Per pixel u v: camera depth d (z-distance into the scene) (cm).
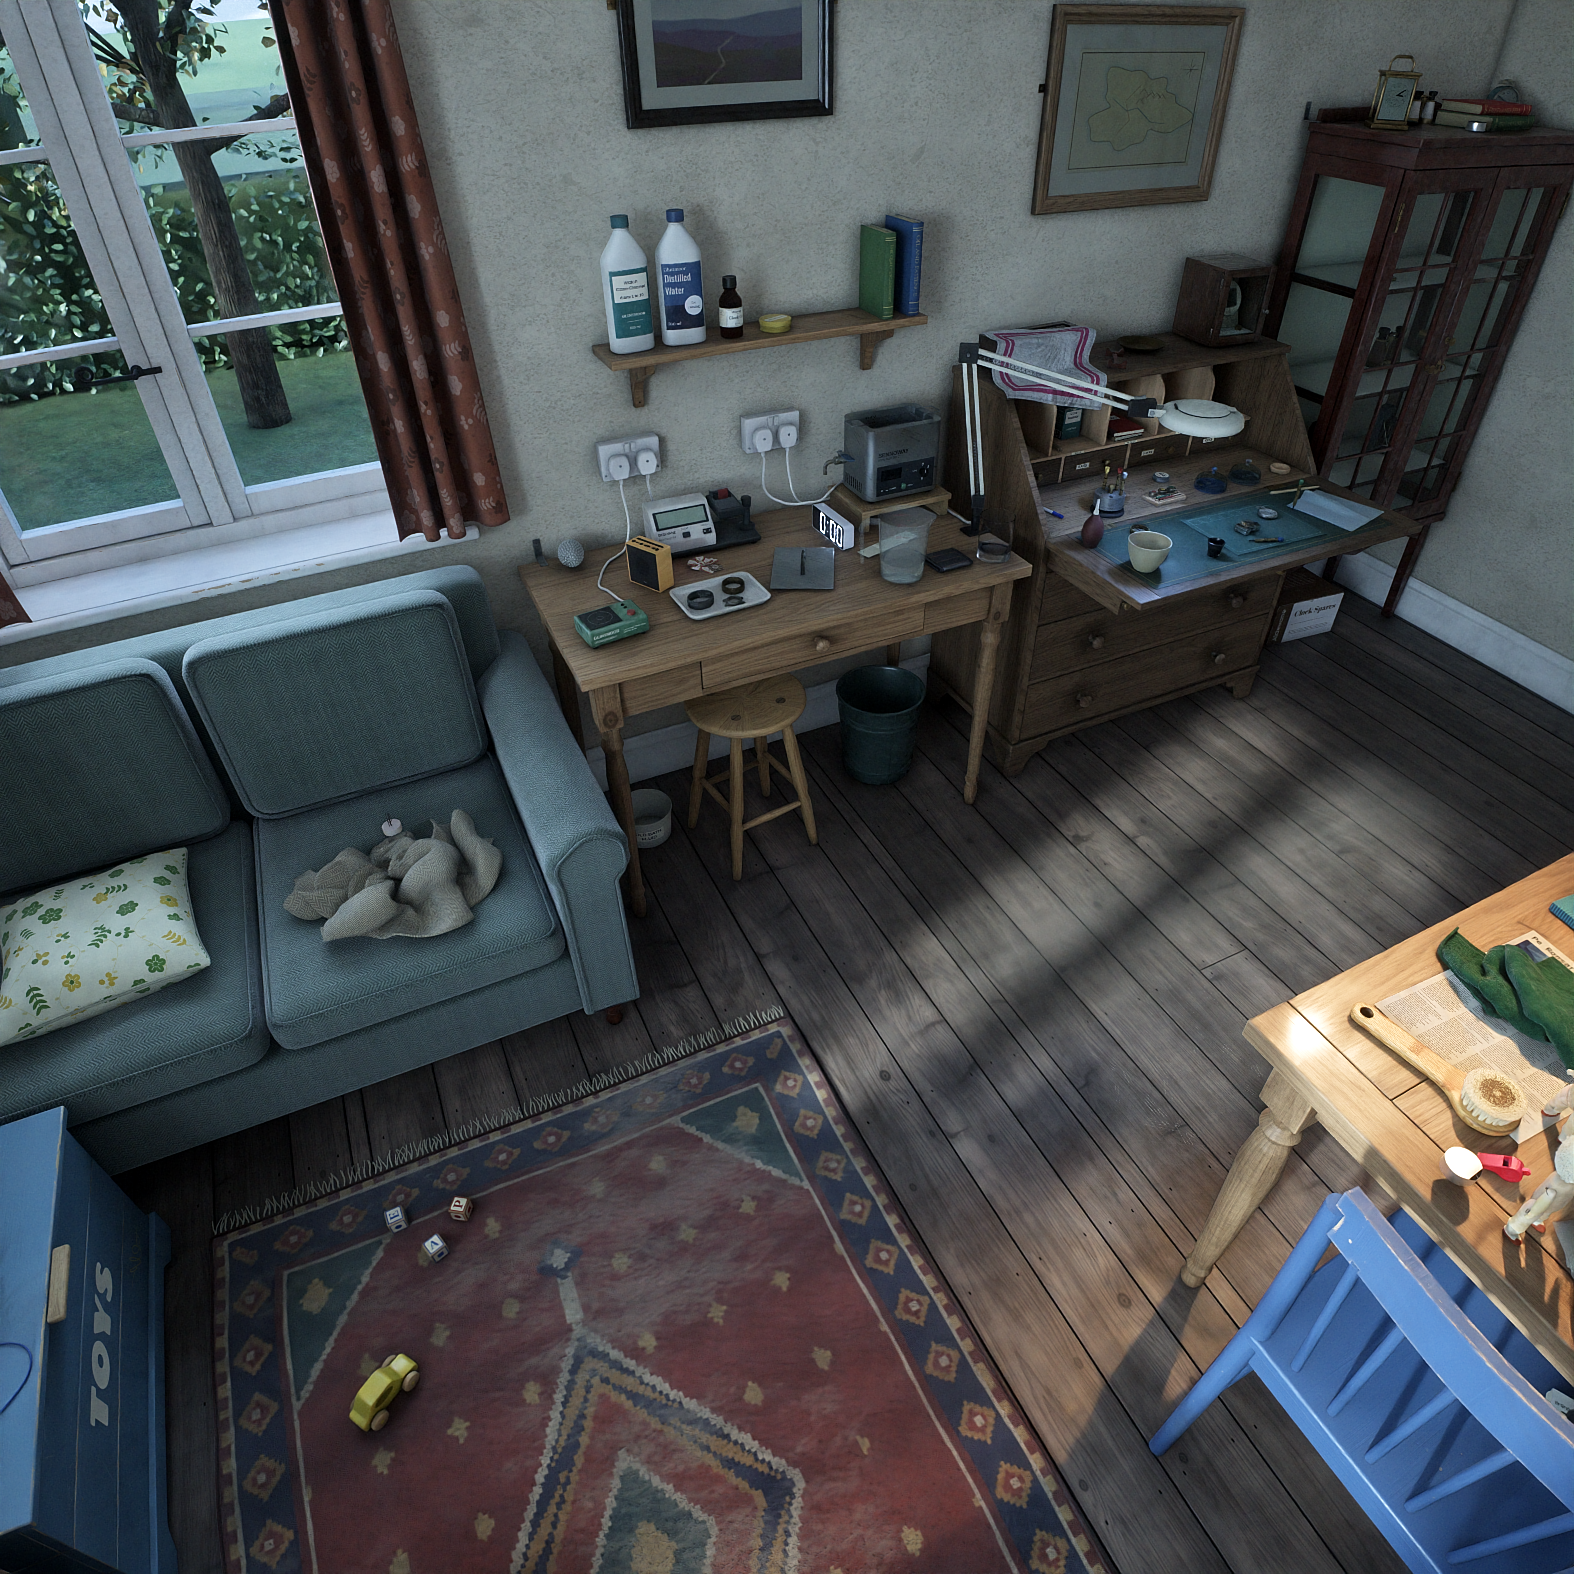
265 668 190.4
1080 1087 208.8
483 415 205.5
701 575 229.0
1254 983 229.2
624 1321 172.5
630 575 225.9
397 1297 175.9
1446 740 300.1
